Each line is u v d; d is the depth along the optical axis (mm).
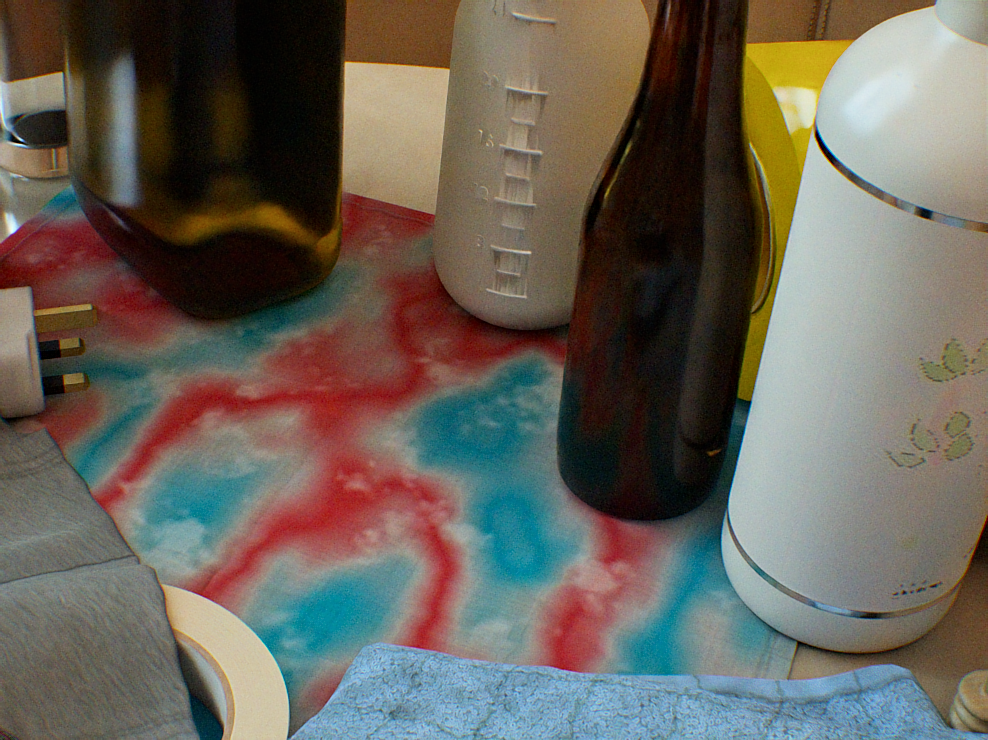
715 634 532
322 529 563
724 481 594
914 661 526
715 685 507
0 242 697
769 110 562
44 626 483
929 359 448
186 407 613
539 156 606
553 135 602
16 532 549
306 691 504
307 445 599
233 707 466
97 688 481
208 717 493
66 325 598
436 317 666
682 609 541
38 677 475
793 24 1200
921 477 475
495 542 563
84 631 485
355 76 834
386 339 652
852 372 462
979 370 451
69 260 687
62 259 687
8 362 571
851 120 432
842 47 588
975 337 443
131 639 486
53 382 600
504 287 638
